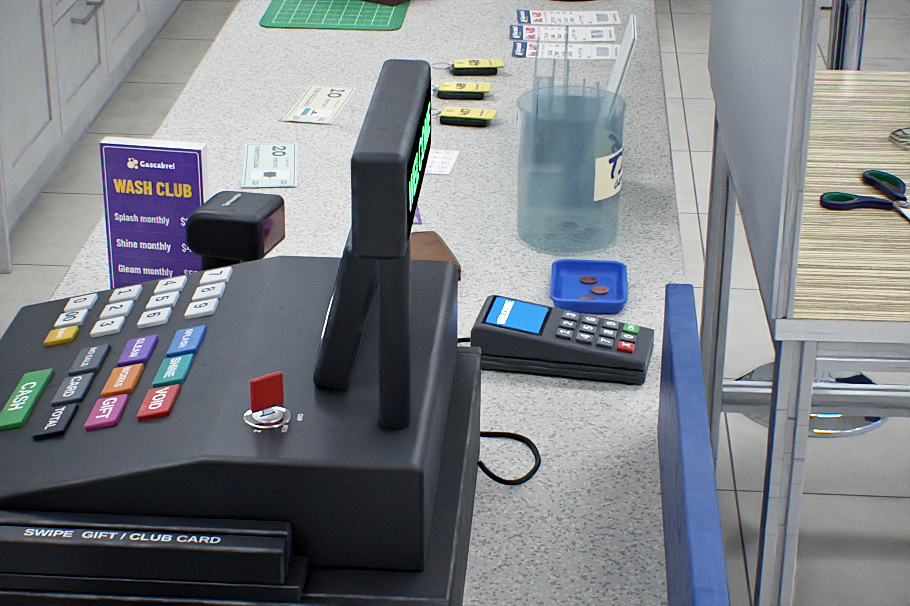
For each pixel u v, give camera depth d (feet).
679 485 4.489
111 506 4.242
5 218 13.991
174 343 4.781
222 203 5.592
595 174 6.726
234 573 4.134
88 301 5.207
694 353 4.997
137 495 4.225
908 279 7.680
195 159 5.844
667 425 5.079
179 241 5.970
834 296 7.520
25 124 14.512
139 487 4.216
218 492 4.208
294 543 4.251
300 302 4.932
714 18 9.947
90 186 15.845
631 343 5.935
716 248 10.535
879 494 11.290
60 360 4.895
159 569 4.143
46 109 15.078
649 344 5.980
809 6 6.821
